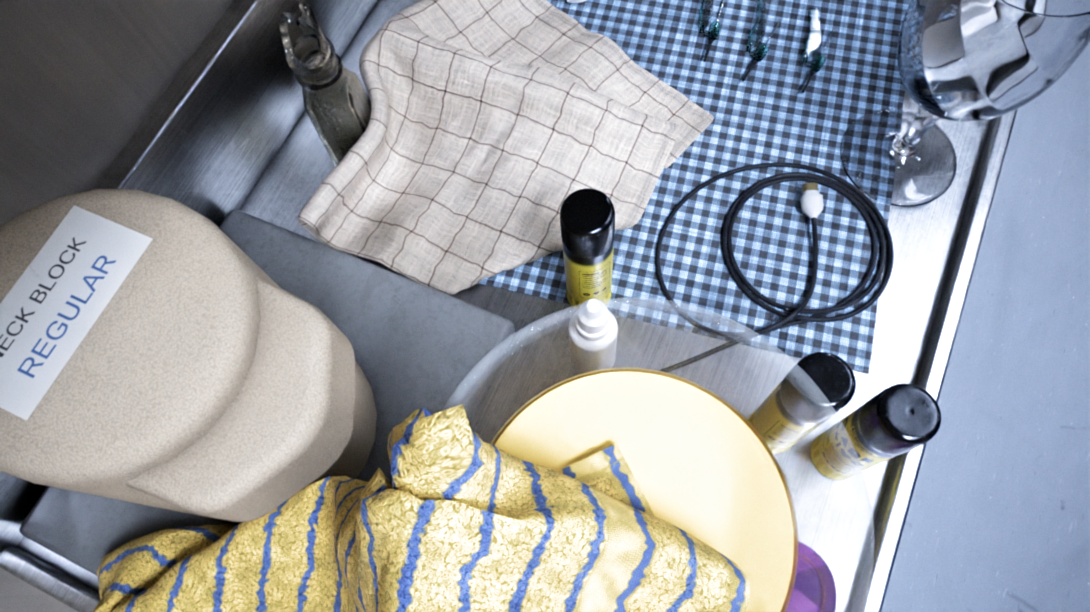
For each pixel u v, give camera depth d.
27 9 0.357
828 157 0.514
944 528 1.174
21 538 0.448
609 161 0.505
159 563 0.381
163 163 0.442
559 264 0.495
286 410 0.276
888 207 0.498
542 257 0.491
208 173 0.481
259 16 0.472
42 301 0.281
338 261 0.484
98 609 0.358
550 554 0.256
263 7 0.472
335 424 0.291
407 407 0.445
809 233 0.494
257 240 0.493
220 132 0.478
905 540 1.170
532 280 0.492
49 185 0.403
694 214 0.504
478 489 0.260
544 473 0.289
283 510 0.363
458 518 0.244
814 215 0.488
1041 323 1.287
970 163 0.508
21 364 0.272
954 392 1.251
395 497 0.246
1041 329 1.283
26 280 0.284
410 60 0.516
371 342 0.462
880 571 0.405
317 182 0.531
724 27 0.560
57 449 0.260
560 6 0.576
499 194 0.498
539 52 0.555
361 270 0.481
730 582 0.278
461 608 0.246
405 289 0.474
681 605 0.276
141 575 0.376
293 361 0.283
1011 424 1.227
